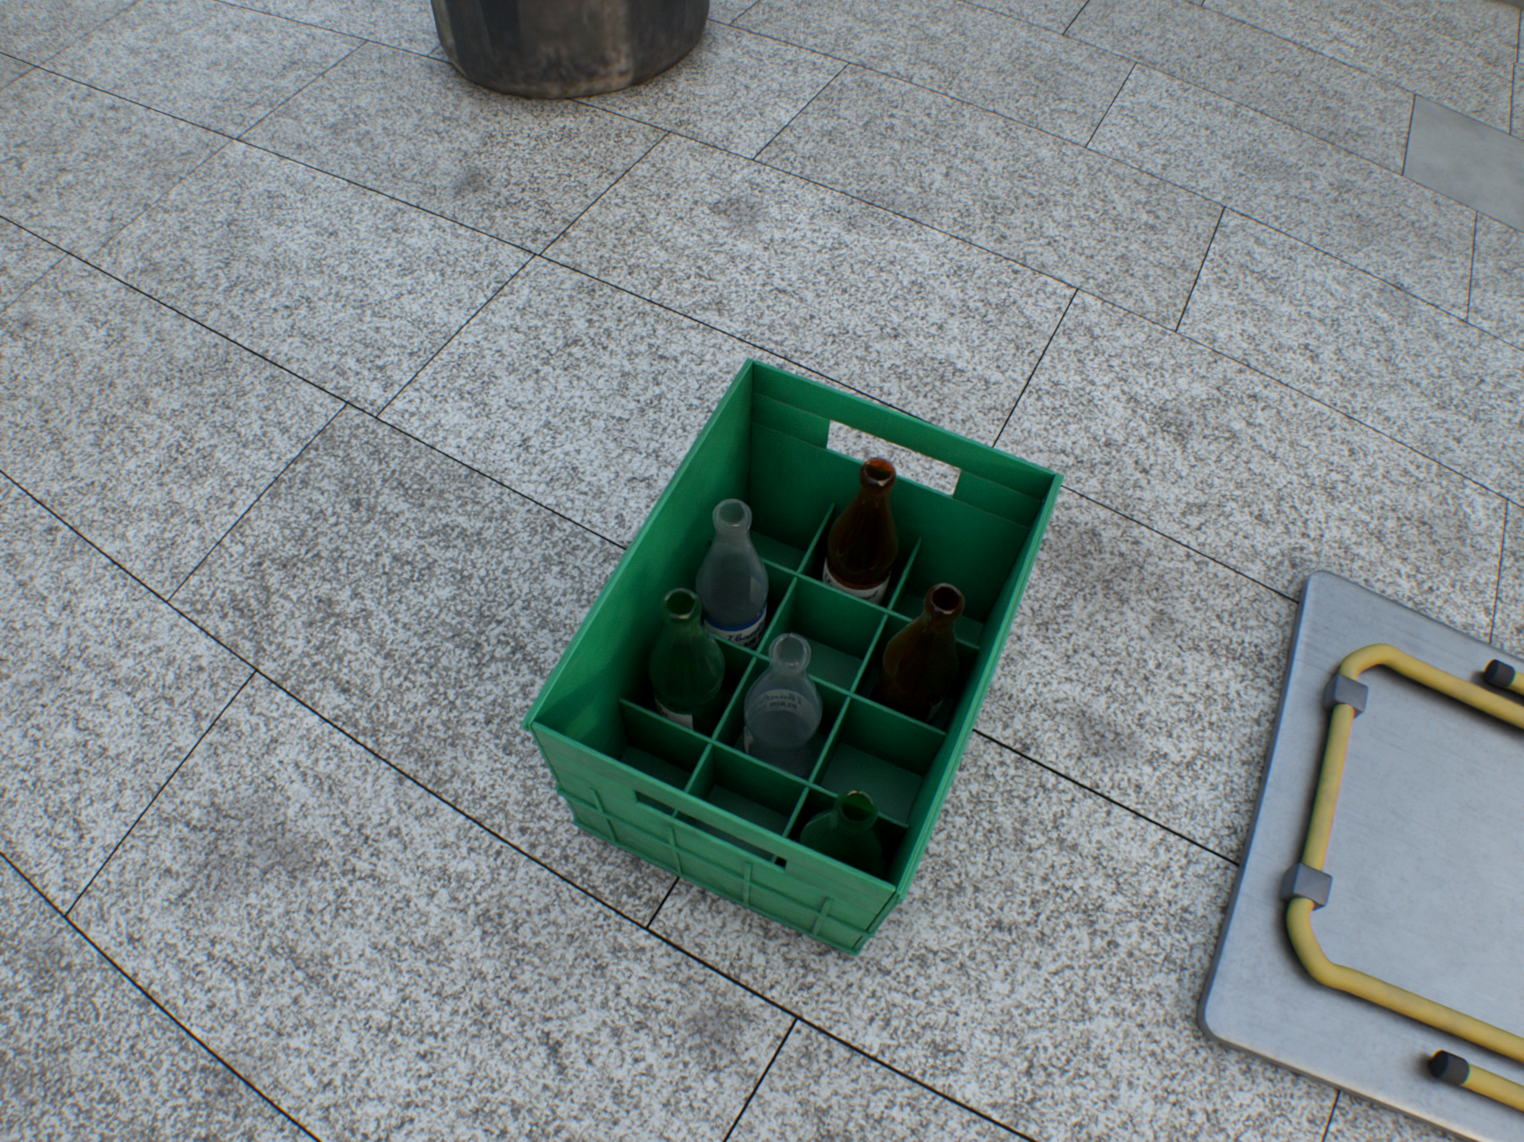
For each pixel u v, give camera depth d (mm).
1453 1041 704
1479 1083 666
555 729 658
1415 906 764
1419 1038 707
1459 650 893
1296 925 741
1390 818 807
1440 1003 720
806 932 763
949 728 758
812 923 735
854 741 845
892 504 830
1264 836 802
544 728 608
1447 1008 699
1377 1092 687
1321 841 775
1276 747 846
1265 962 746
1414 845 793
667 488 702
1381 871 782
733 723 806
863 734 824
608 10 1231
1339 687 847
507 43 1261
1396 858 787
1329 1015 721
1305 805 815
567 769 663
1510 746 839
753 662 788
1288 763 836
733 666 826
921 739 781
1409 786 822
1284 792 822
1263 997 732
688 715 776
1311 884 755
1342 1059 702
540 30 1238
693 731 756
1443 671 858
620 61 1308
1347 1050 705
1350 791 821
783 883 662
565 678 639
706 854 690
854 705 783
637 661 782
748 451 853
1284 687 888
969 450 730
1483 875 776
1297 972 741
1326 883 755
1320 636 902
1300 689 873
